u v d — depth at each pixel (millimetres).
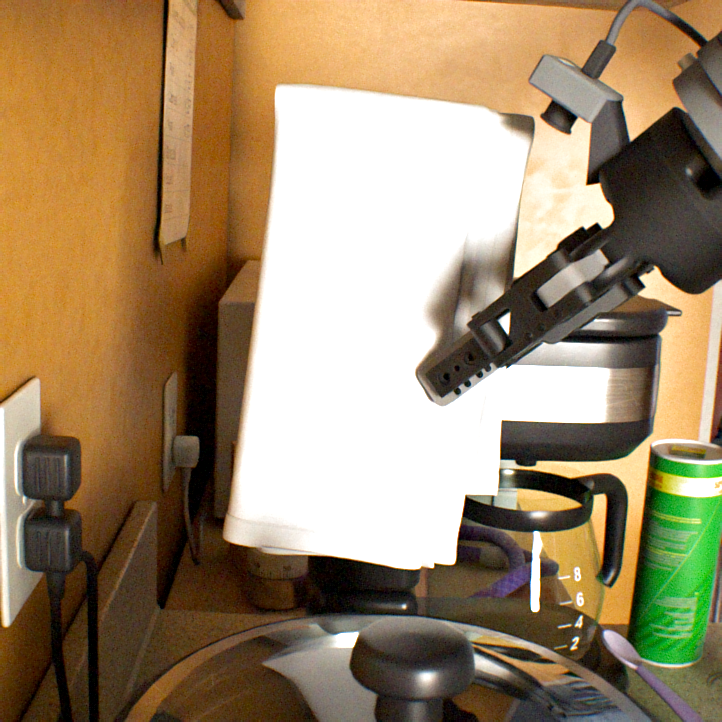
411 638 348
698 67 433
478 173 527
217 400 1255
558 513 717
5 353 508
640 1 468
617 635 765
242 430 518
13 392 524
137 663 806
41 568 522
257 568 1047
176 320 1156
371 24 1729
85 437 702
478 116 525
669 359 1794
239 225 1781
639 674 730
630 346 659
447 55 1733
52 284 597
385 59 1736
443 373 496
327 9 1727
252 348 520
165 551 1128
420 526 513
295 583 1048
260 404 513
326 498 514
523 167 528
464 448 536
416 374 512
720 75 413
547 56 472
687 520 802
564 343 656
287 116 521
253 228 1781
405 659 335
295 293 515
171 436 1108
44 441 522
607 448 670
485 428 547
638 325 659
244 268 1584
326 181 520
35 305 562
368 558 508
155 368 1013
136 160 857
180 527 1259
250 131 1758
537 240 1770
